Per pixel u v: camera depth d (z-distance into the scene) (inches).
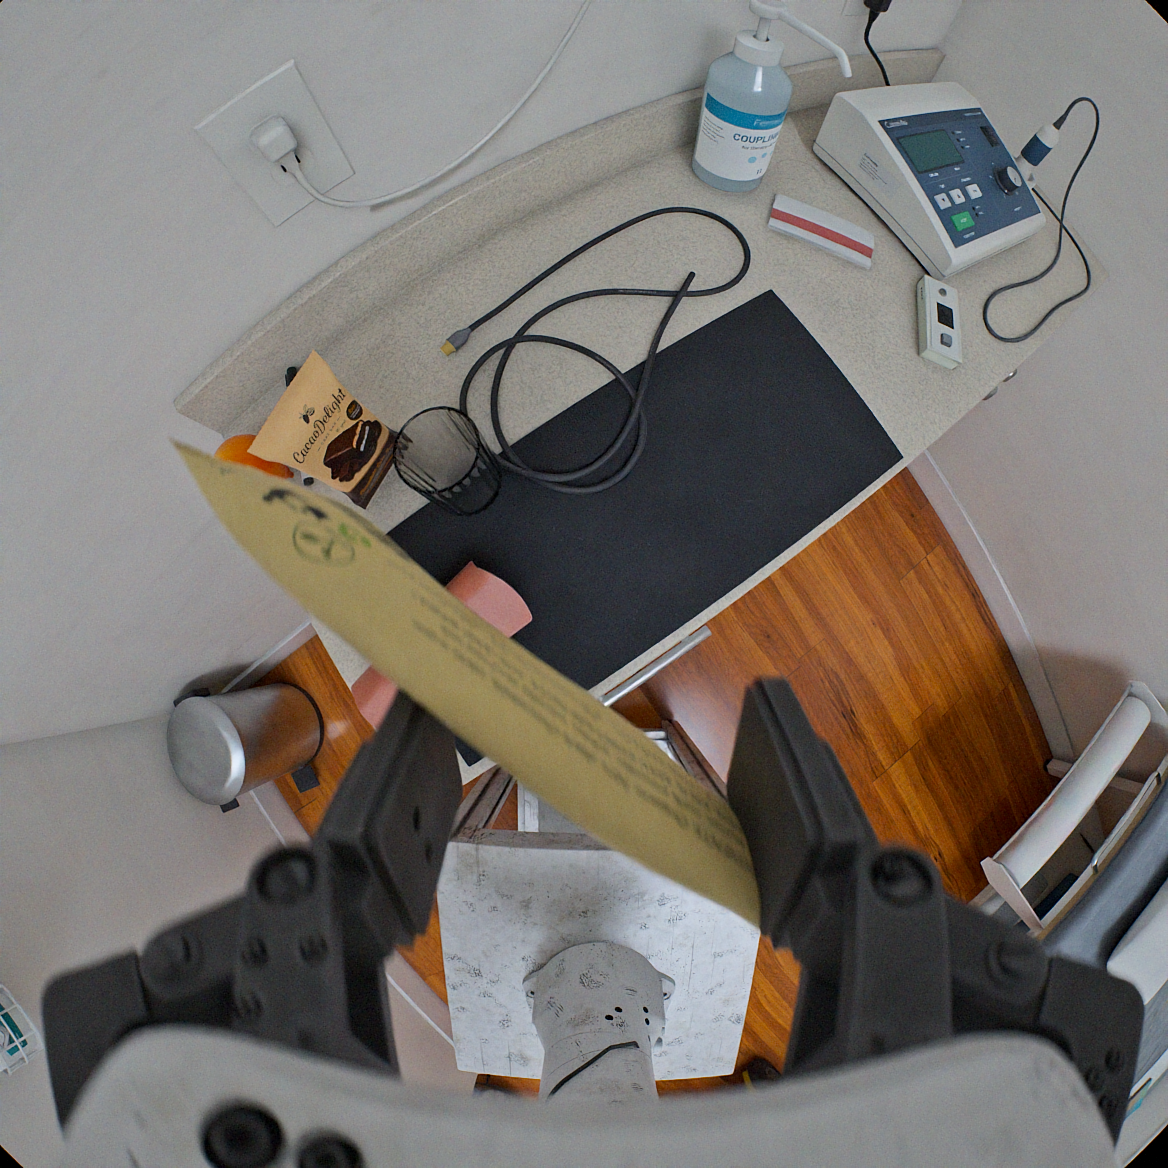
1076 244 17.35
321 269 15.71
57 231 7.13
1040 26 9.02
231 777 36.04
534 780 3.04
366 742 3.38
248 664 47.24
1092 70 8.57
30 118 3.98
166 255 10.69
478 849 20.69
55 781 25.11
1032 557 38.90
